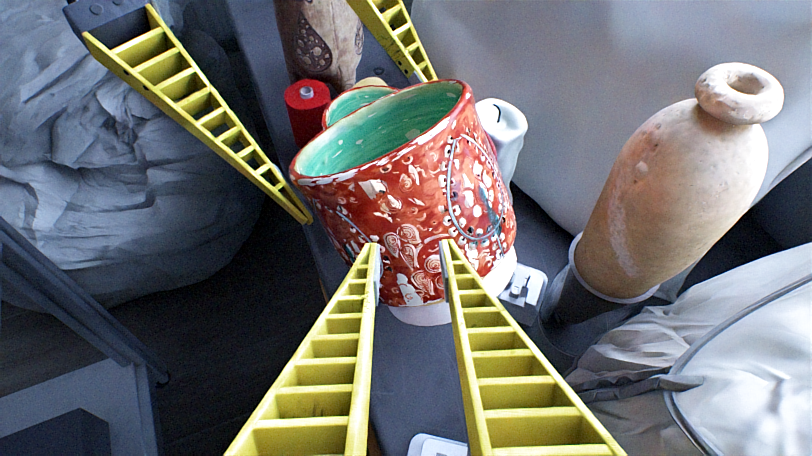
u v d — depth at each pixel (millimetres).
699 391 201
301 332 1202
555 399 113
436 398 385
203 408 1104
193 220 1050
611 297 327
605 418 264
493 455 95
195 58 1084
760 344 207
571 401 106
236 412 1099
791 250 324
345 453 96
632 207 260
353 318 140
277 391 113
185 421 1089
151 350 1178
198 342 1189
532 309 395
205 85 214
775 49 300
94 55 212
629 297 326
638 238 267
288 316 1226
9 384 1136
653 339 270
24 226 954
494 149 358
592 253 309
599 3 378
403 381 392
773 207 457
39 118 873
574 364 332
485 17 487
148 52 216
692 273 446
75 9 200
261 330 1205
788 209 445
